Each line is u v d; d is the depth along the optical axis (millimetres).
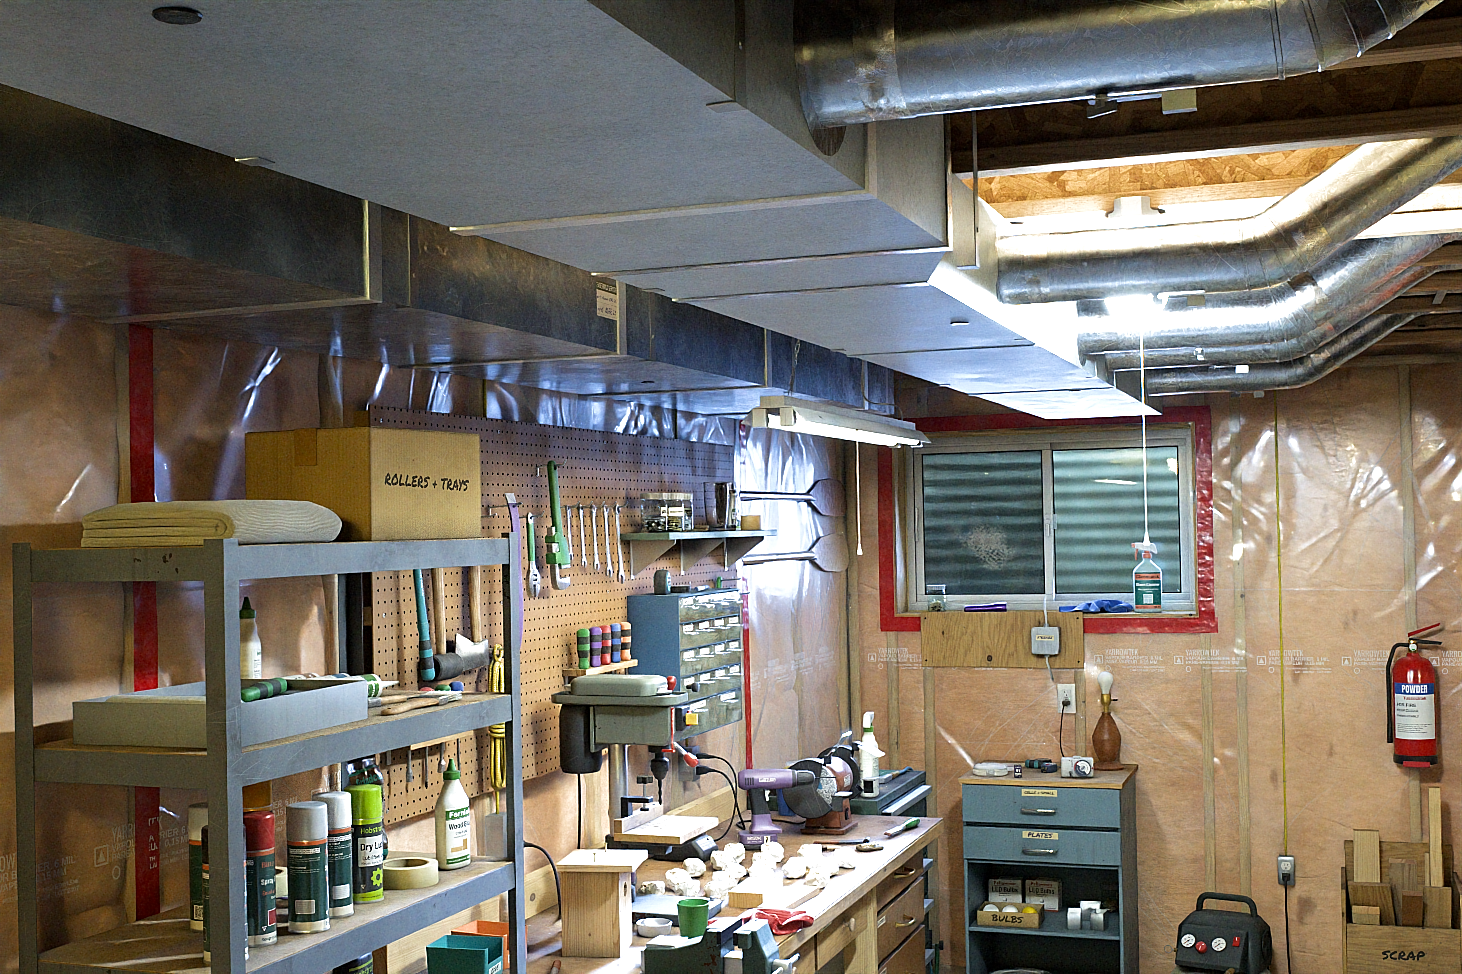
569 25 1173
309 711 2640
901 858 4735
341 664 3329
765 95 1468
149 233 2045
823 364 4717
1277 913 6258
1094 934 6024
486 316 2857
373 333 2941
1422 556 6116
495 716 3127
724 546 5390
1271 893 6268
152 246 2051
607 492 4544
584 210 1860
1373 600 6161
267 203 2274
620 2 1172
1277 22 1432
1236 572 6327
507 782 3226
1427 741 5936
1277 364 5130
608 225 1951
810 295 2587
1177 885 6384
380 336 2985
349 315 2706
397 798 3499
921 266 2318
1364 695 6159
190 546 2400
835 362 4833
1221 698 6356
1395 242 3655
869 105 1588
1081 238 2945
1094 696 6524
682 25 1283
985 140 2804
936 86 1553
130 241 2013
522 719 4041
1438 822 5866
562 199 1793
